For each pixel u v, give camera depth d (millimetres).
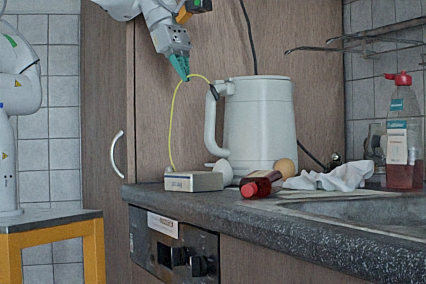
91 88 2004
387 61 1594
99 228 1550
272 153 1418
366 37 1323
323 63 1753
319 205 1039
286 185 1264
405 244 594
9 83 1451
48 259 2205
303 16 1724
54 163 2192
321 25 1744
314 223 763
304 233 738
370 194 1119
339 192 1216
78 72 2201
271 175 1157
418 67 1483
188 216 1108
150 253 1409
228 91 1430
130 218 1571
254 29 1676
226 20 1648
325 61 1755
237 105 1430
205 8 1384
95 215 1536
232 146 1439
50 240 1393
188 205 1108
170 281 1286
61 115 2190
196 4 1377
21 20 2116
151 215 1383
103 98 1833
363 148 1648
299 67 1729
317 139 1761
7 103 1450
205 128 1431
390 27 1495
